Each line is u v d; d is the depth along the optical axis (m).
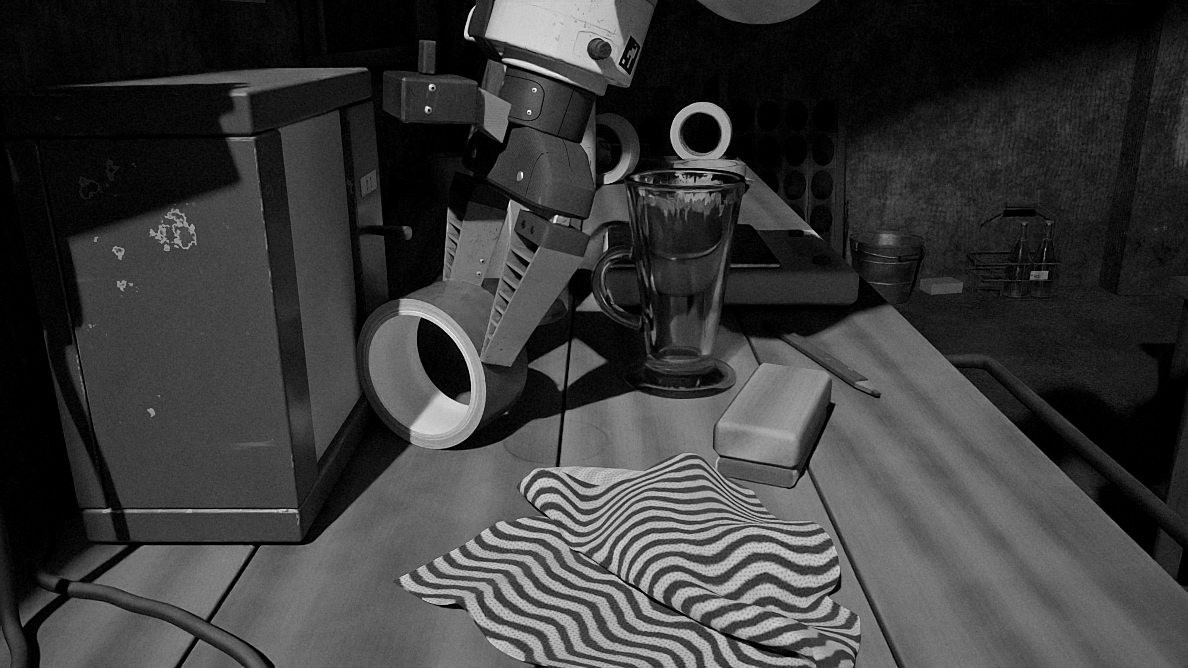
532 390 0.669
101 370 0.435
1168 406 2.469
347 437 0.544
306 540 0.476
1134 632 0.399
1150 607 0.416
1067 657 0.384
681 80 3.654
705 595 0.388
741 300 0.837
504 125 0.526
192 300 0.424
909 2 3.497
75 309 0.426
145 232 0.414
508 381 0.567
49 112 0.398
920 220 3.818
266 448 0.447
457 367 0.715
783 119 3.560
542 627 0.404
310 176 0.493
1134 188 3.621
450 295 0.562
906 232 3.756
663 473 0.484
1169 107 3.521
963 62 3.620
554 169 0.496
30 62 0.538
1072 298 3.717
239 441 0.446
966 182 3.766
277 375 0.435
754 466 0.528
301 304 0.477
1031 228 3.823
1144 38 3.547
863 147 3.730
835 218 3.605
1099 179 3.756
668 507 0.449
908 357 0.729
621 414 0.627
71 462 0.451
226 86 0.417
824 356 0.711
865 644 0.393
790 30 3.593
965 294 3.781
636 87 3.302
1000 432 0.595
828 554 0.420
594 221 1.243
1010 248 3.850
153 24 0.686
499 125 0.525
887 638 0.401
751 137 3.570
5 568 0.391
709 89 3.665
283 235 0.436
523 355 0.579
